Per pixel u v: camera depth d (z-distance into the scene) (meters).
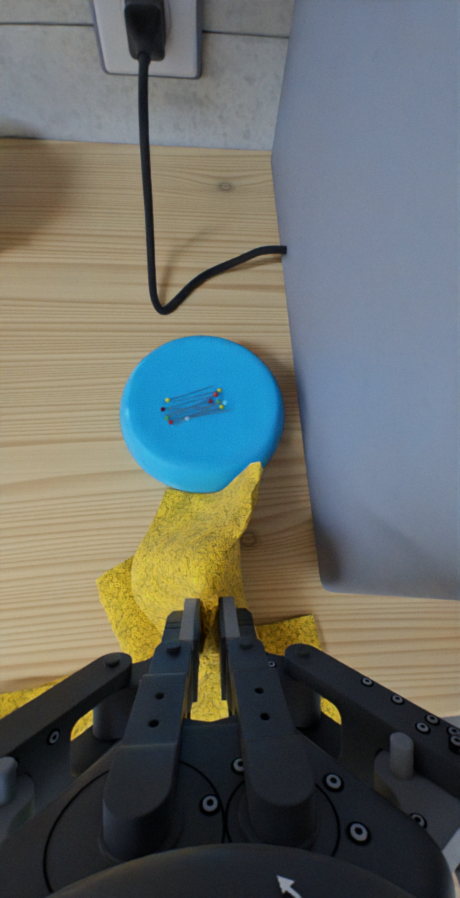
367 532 0.171
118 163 0.361
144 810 0.066
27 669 0.223
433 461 0.121
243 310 0.319
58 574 0.240
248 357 0.266
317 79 0.225
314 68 0.230
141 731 0.087
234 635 0.139
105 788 0.070
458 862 0.079
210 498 0.251
